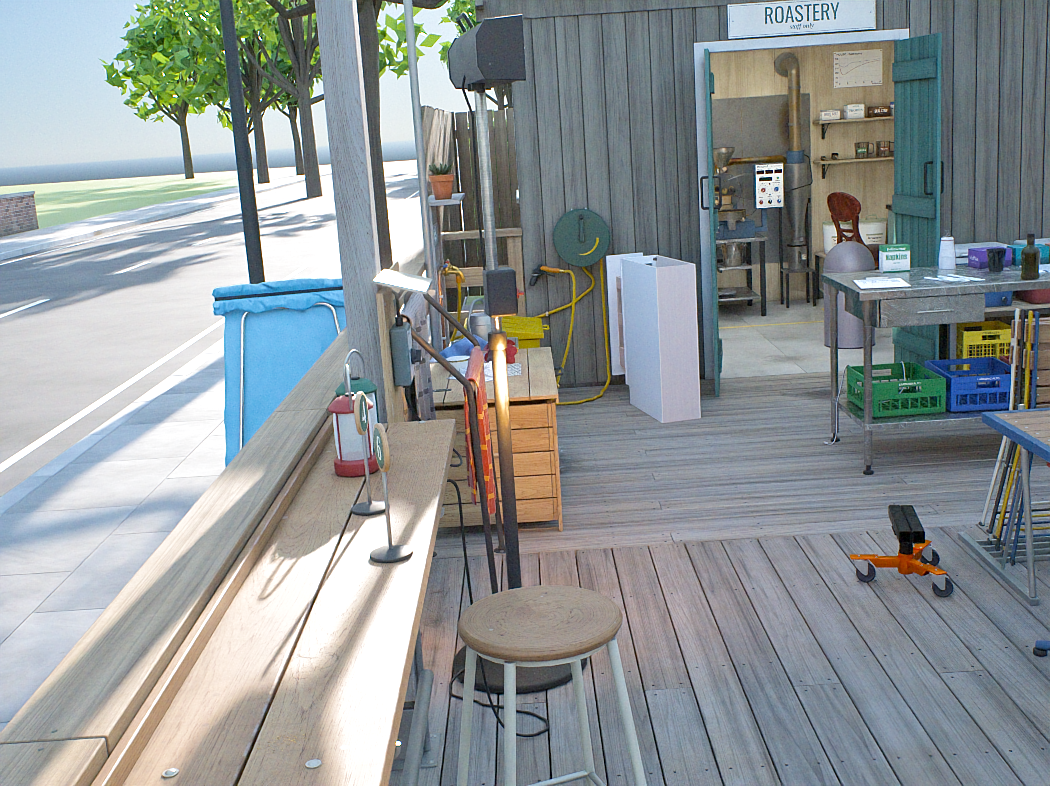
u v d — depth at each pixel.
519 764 3.269
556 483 5.068
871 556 4.337
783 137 10.564
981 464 5.657
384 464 1.939
